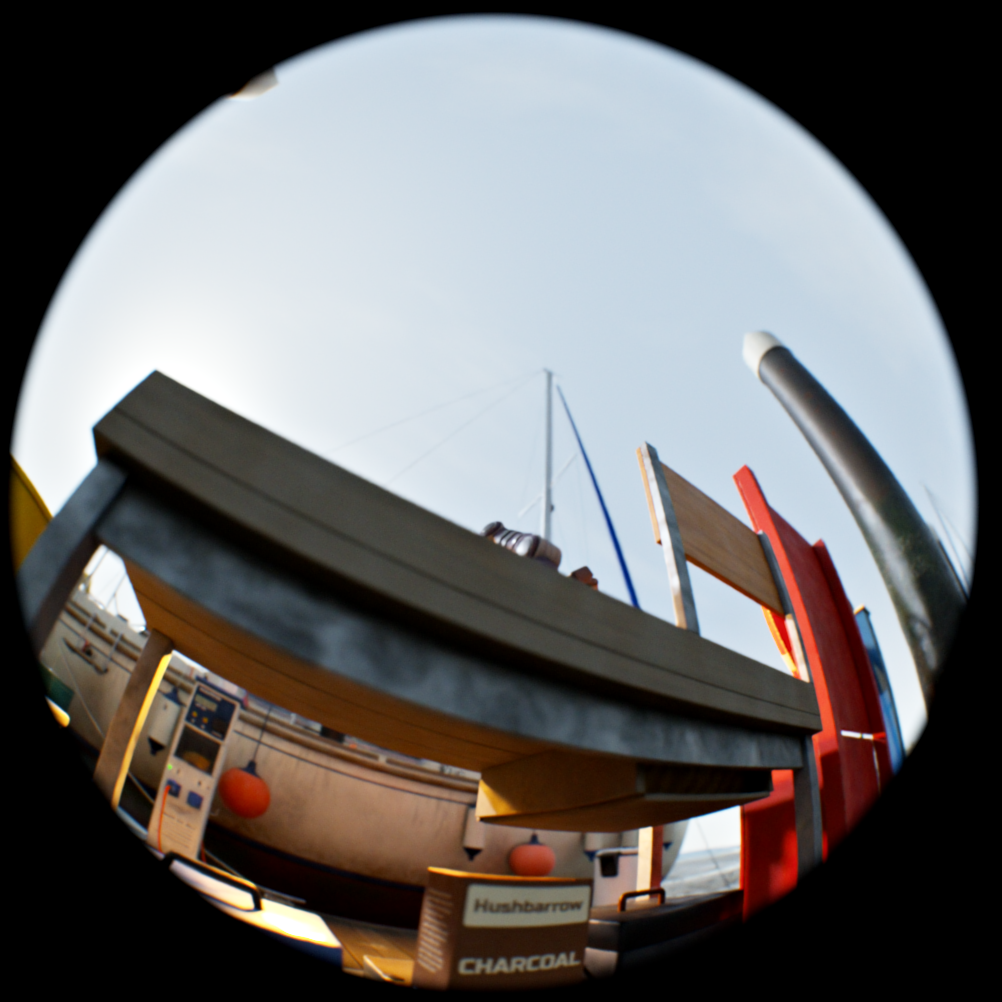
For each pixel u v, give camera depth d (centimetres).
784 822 69.3
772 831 70.6
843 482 195.4
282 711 276.3
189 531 36.1
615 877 189.9
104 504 29.9
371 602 41.8
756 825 76.3
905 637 128.2
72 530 26.1
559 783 62.0
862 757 81.9
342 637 39.2
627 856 199.7
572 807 57.5
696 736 53.9
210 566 35.5
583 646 49.1
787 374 265.4
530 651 44.9
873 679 108.4
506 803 70.8
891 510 152.8
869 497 170.0
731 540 98.8
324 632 38.5
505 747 70.9
